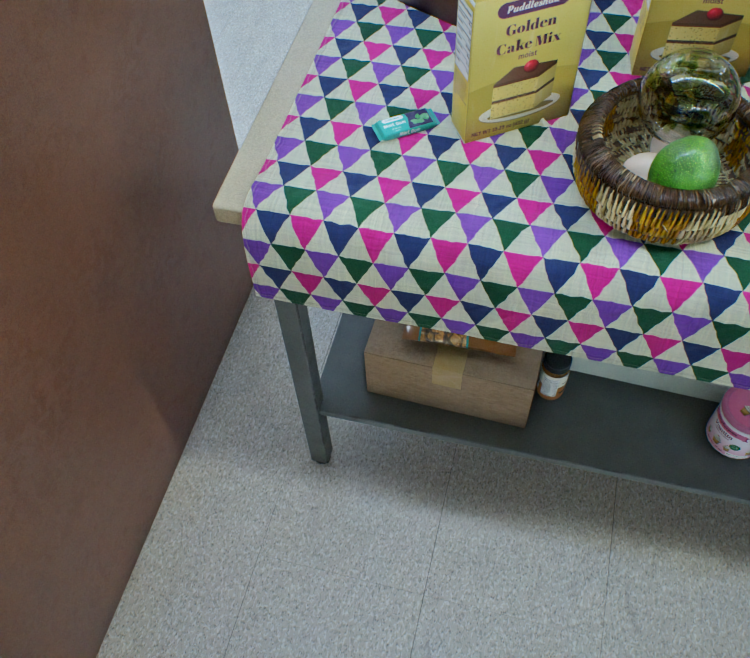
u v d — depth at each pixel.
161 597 1.432
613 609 1.386
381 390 1.385
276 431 1.609
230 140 1.531
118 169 1.148
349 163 0.956
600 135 0.842
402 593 1.418
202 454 1.588
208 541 1.487
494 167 0.941
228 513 1.516
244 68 2.259
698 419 1.344
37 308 1.018
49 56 0.946
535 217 0.893
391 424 1.364
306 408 1.376
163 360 1.420
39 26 0.918
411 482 1.535
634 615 1.379
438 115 0.996
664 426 1.339
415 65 1.053
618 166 0.816
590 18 1.092
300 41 1.094
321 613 1.404
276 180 0.942
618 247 0.861
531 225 0.885
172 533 1.499
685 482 1.282
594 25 1.083
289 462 1.570
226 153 1.523
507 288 0.889
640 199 0.802
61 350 1.090
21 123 0.919
